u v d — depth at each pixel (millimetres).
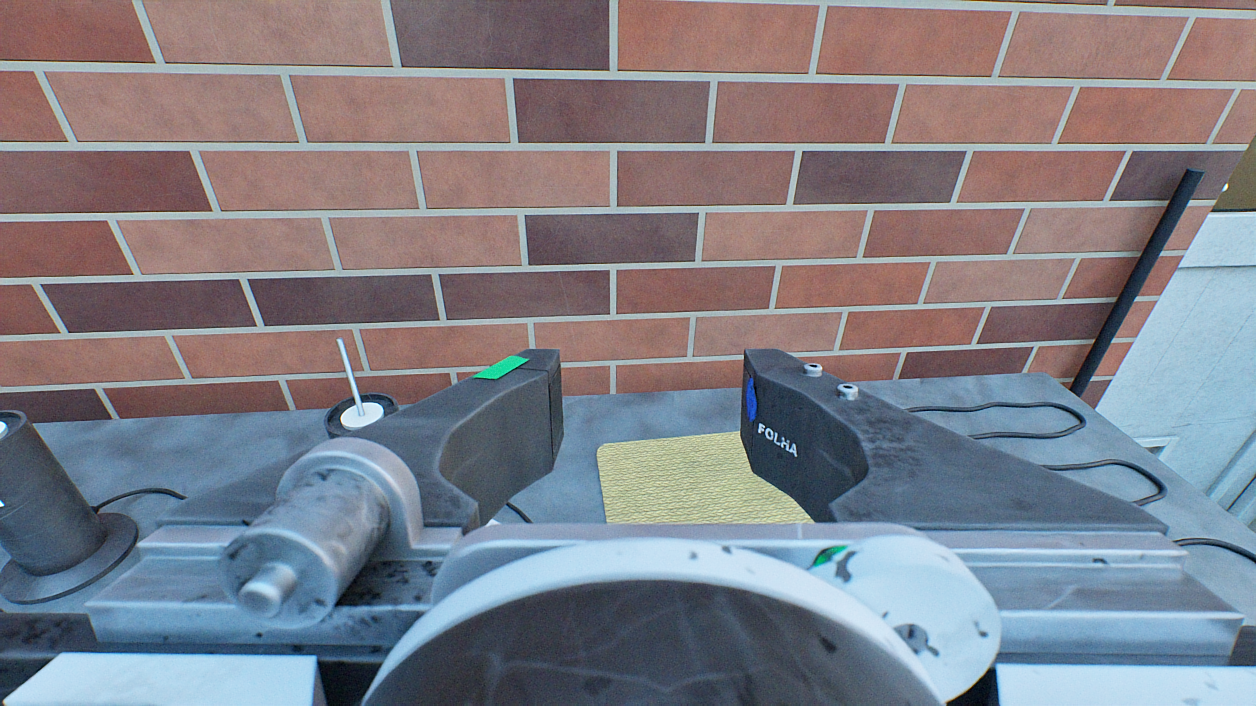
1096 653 62
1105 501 77
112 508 589
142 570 69
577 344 783
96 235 630
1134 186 757
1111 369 934
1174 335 1244
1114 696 57
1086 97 684
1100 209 769
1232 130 730
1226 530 604
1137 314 877
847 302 800
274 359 738
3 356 692
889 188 716
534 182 658
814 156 682
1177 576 67
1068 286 832
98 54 543
